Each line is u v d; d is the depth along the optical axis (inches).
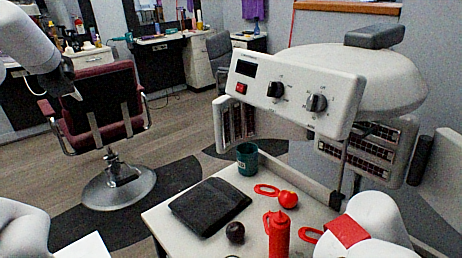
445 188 27.30
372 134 29.44
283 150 105.10
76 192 89.71
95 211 81.50
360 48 26.18
